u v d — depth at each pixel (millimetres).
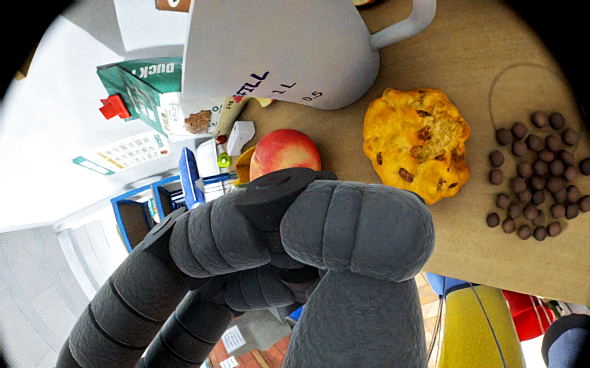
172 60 82
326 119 132
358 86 73
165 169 927
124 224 734
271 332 1591
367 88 77
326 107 111
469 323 196
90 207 512
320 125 142
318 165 138
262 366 1097
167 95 112
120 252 1422
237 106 224
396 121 60
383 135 74
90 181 311
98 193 484
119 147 310
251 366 1095
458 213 64
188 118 191
